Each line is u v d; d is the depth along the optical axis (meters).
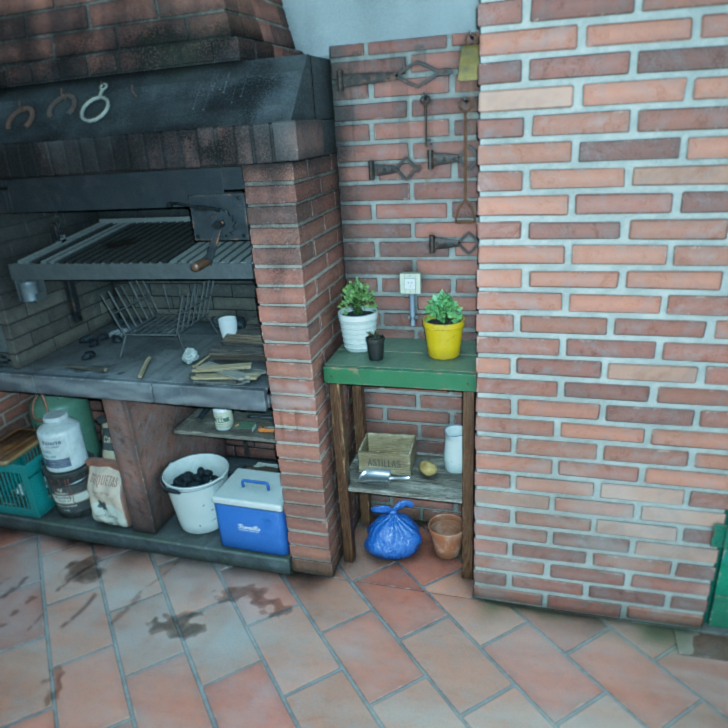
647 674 2.009
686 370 1.837
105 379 2.451
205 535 2.739
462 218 2.303
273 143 1.875
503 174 1.777
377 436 2.693
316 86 2.133
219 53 2.090
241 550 2.626
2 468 2.874
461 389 2.157
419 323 2.501
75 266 2.400
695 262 1.719
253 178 1.994
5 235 2.516
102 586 2.585
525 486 2.138
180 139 1.957
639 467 2.001
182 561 2.704
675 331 1.806
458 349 2.265
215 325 2.981
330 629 2.292
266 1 2.414
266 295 2.140
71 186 2.286
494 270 1.890
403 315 2.507
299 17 2.558
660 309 1.799
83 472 2.867
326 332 2.332
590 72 1.618
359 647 2.200
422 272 2.420
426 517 2.852
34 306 2.684
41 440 2.780
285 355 2.210
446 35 2.085
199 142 1.935
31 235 2.650
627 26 1.556
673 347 1.824
